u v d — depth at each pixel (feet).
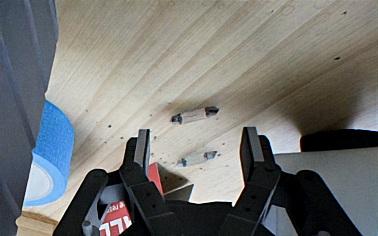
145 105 0.856
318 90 0.723
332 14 0.585
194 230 0.550
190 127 0.901
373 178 0.645
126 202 0.708
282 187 0.595
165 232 0.523
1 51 0.354
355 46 0.630
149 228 0.555
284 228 0.699
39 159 0.840
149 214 0.565
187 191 1.123
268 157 0.651
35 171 1.084
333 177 0.673
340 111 0.763
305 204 0.592
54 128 0.879
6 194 0.402
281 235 0.705
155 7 0.628
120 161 1.084
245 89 0.761
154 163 1.056
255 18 0.609
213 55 0.698
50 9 0.532
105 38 0.706
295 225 0.598
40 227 1.526
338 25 0.600
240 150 0.744
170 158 1.032
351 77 0.684
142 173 0.663
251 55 0.680
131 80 0.793
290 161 0.735
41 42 0.482
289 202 0.606
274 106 0.788
